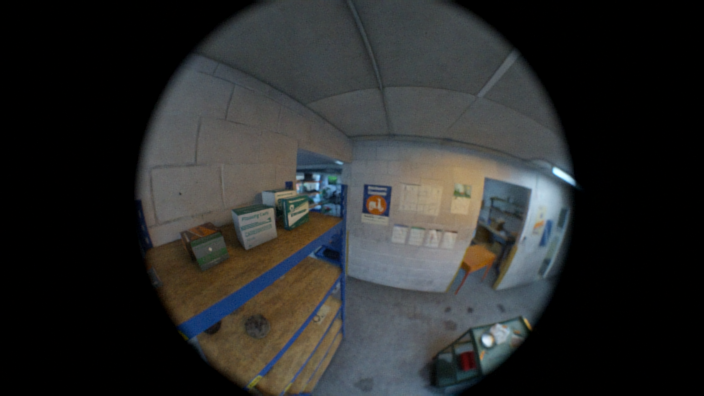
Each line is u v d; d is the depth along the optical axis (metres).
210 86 0.157
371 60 0.322
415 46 0.212
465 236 1.342
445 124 0.788
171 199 0.133
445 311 1.141
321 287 0.540
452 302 1.263
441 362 0.380
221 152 0.324
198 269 0.119
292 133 0.711
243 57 0.174
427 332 0.893
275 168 0.647
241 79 0.270
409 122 0.928
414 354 0.632
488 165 1.076
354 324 1.162
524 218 0.861
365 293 1.749
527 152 0.472
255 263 0.225
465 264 1.416
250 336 0.179
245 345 0.134
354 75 0.443
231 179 0.396
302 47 0.237
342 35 0.203
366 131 1.297
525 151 0.484
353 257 2.065
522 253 0.830
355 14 0.109
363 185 1.796
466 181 1.256
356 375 0.457
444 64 0.248
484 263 1.305
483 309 0.856
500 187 2.343
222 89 0.215
